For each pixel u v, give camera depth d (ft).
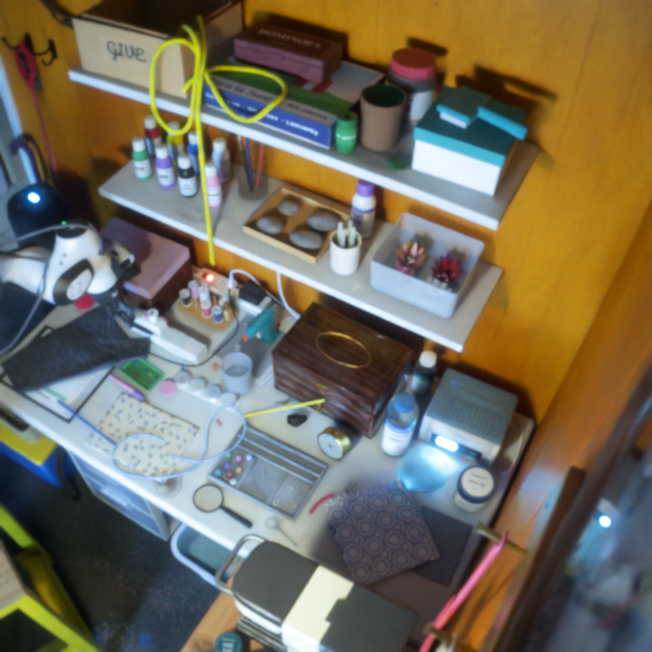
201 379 5.348
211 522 4.614
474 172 3.217
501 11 3.118
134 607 6.485
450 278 4.106
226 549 6.815
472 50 3.358
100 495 7.190
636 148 3.254
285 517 4.621
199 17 3.566
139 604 6.508
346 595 3.213
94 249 4.550
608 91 3.120
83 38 3.758
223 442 5.009
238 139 4.267
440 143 3.172
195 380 5.341
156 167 4.873
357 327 5.055
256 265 5.698
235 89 3.533
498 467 4.908
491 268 4.319
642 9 2.734
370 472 4.887
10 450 7.011
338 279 4.226
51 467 6.867
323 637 3.074
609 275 3.916
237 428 5.086
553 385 4.862
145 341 5.545
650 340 1.626
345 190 4.565
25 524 6.973
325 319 5.082
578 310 4.240
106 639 6.255
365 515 4.638
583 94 3.207
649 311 1.855
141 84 3.818
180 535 6.550
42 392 5.191
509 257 4.240
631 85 3.030
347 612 3.154
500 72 3.367
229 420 5.126
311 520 4.647
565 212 3.777
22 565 6.201
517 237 4.094
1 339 8.526
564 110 3.329
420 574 4.407
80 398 5.176
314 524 4.629
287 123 3.461
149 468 4.848
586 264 3.954
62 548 6.833
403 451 4.871
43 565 6.258
